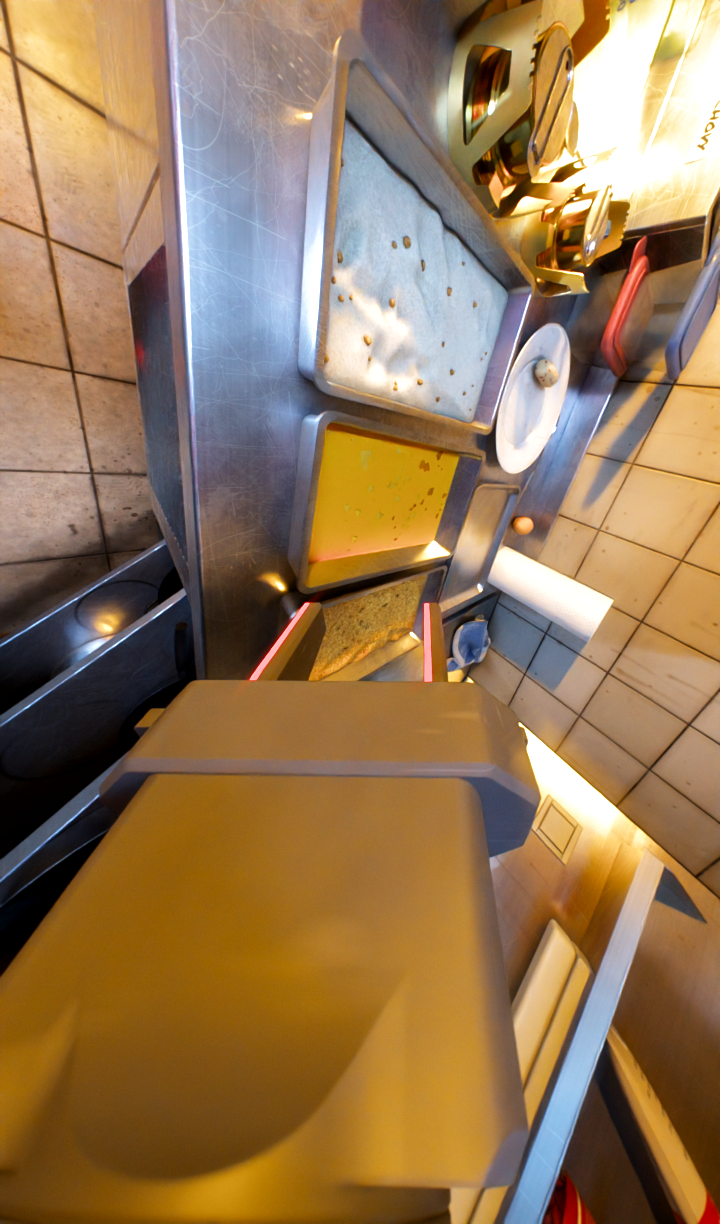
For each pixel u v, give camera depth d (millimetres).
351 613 350
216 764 69
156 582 868
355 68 141
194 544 220
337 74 135
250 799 64
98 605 793
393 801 63
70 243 607
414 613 459
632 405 569
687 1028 489
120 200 495
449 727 75
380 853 56
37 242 581
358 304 206
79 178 584
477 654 851
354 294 202
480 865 56
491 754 70
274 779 67
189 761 69
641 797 637
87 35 532
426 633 126
